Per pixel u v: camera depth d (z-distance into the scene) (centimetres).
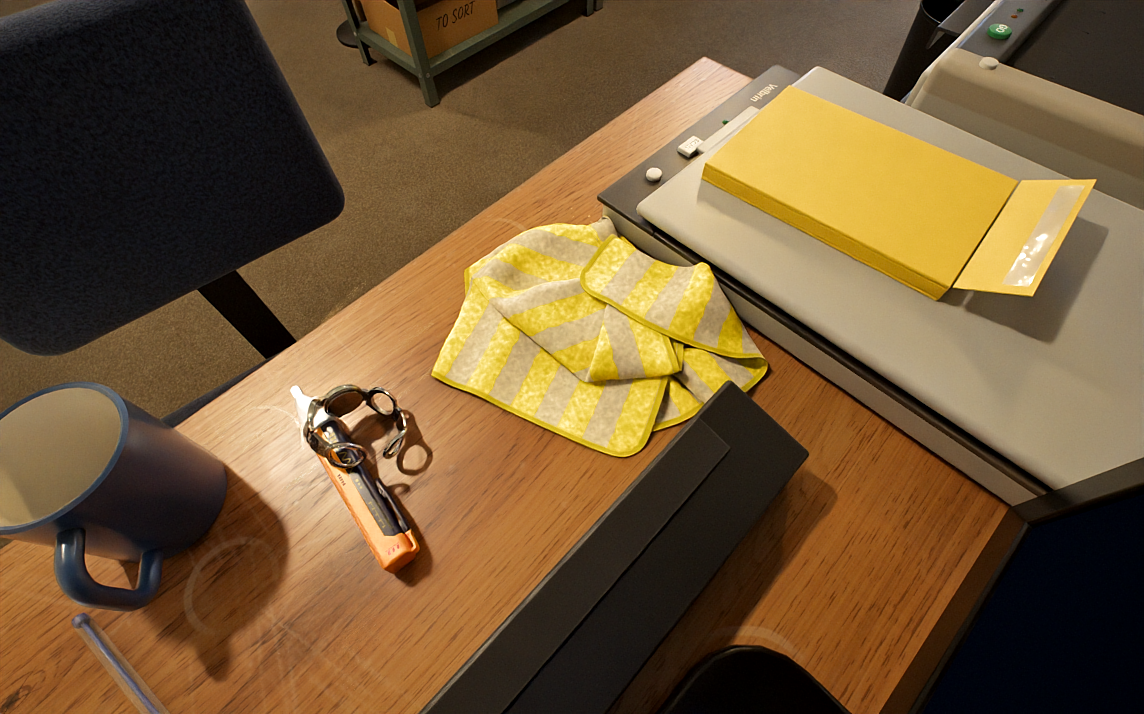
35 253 50.4
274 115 55.3
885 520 33.2
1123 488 19.3
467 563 32.5
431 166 161.5
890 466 34.9
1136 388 31.8
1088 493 20.9
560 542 33.0
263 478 35.6
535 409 37.4
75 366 128.2
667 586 27.7
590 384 38.3
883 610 30.6
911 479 34.4
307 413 32.5
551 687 25.3
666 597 27.5
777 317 37.2
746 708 27.2
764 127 42.5
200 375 126.0
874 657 29.4
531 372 38.9
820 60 184.4
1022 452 30.1
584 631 26.4
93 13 43.0
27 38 41.6
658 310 38.4
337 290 138.0
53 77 43.7
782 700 27.4
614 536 28.1
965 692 18.7
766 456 31.1
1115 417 30.9
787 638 30.0
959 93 48.2
